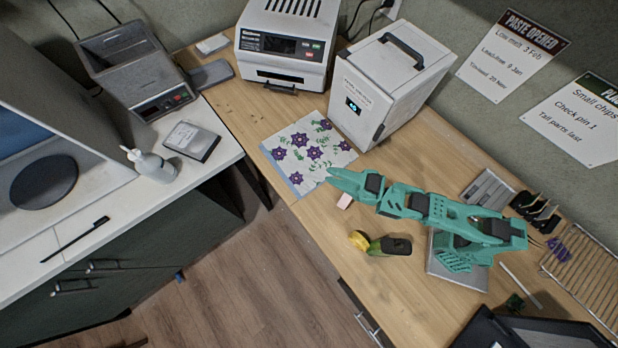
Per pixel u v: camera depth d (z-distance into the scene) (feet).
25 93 1.343
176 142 2.166
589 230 2.021
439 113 2.565
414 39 1.792
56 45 2.136
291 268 4.496
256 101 2.517
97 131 1.872
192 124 2.365
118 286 2.897
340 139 2.333
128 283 3.022
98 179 2.055
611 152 1.602
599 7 1.297
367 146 2.105
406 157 2.274
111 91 1.884
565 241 1.970
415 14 2.142
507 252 1.917
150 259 2.908
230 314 4.144
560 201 2.075
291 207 2.025
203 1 2.643
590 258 1.916
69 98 1.807
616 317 1.739
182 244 3.205
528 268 1.868
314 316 4.169
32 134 2.080
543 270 1.805
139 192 2.040
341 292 4.346
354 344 4.010
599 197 1.820
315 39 2.164
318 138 2.329
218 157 2.213
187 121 2.379
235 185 5.192
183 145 2.154
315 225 1.964
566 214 2.099
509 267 1.867
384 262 1.855
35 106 1.348
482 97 2.093
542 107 1.769
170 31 2.655
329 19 2.282
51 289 2.064
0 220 1.880
